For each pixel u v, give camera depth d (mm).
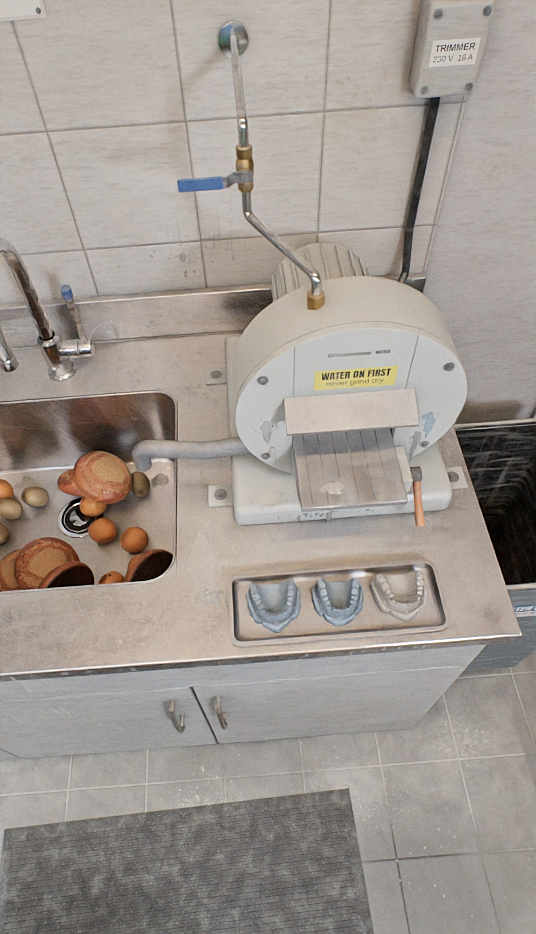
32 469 1244
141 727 1251
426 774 1510
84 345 1070
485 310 1201
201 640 823
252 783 1513
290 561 887
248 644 801
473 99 865
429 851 1416
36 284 1069
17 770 1550
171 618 843
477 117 886
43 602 864
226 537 914
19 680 839
